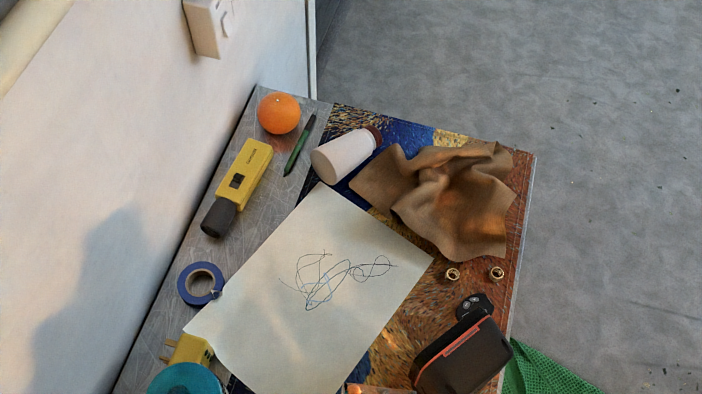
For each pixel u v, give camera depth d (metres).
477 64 2.055
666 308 1.637
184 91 0.712
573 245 1.721
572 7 2.224
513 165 0.915
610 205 1.795
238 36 0.842
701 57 2.128
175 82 0.681
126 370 0.734
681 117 1.982
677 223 1.775
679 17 2.228
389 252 0.831
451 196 0.867
